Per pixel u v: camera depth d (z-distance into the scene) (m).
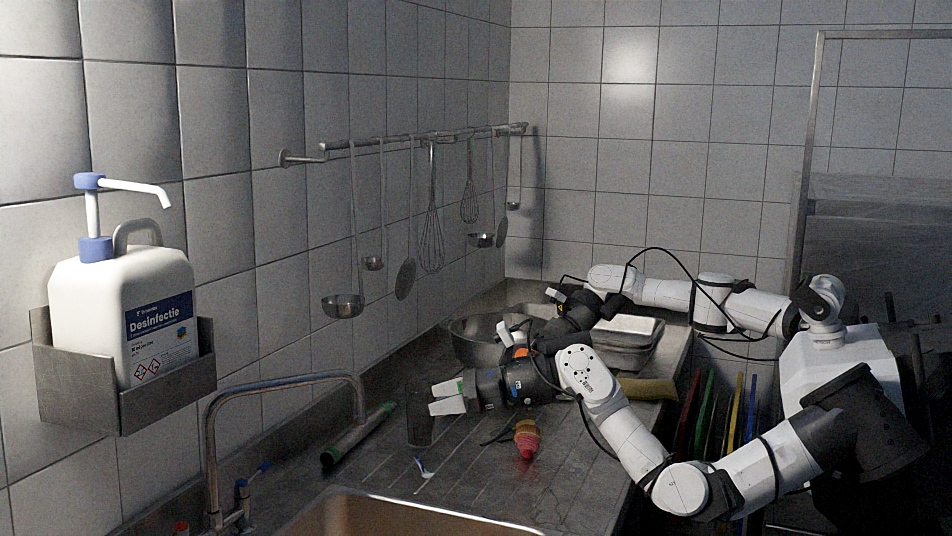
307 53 1.755
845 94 2.663
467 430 2.041
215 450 1.444
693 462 1.254
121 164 1.285
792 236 2.205
